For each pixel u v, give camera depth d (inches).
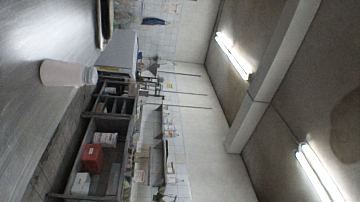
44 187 72.79
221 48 199.23
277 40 91.85
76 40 20.72
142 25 221.85
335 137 67.65
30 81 12.81
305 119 84.13
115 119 117.67
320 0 75.85
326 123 72.49
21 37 11.11
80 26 21.35
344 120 64.38
